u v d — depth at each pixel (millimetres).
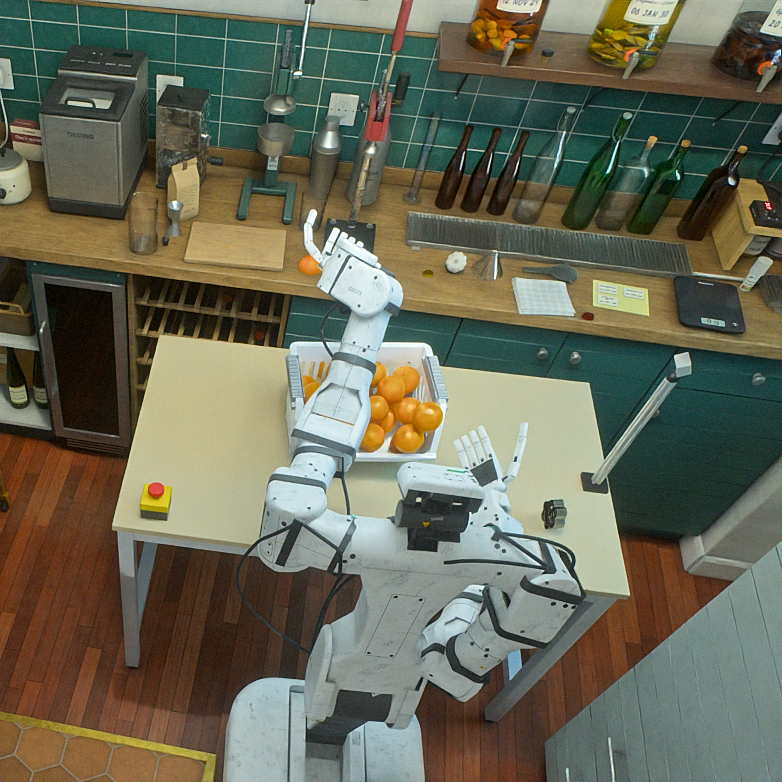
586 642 2584
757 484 2446
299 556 1340
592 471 1954
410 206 2373
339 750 2097
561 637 1962
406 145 2341
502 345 2226
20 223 2320
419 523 1241
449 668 1469
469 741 2393
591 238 2259
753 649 1444
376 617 1393
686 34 1986
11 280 2761
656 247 2236
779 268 2209
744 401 2214
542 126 2223
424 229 2281
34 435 3068
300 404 1801
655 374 2201
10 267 2730
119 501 1898
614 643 2582
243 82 2290
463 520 1229
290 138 2154
